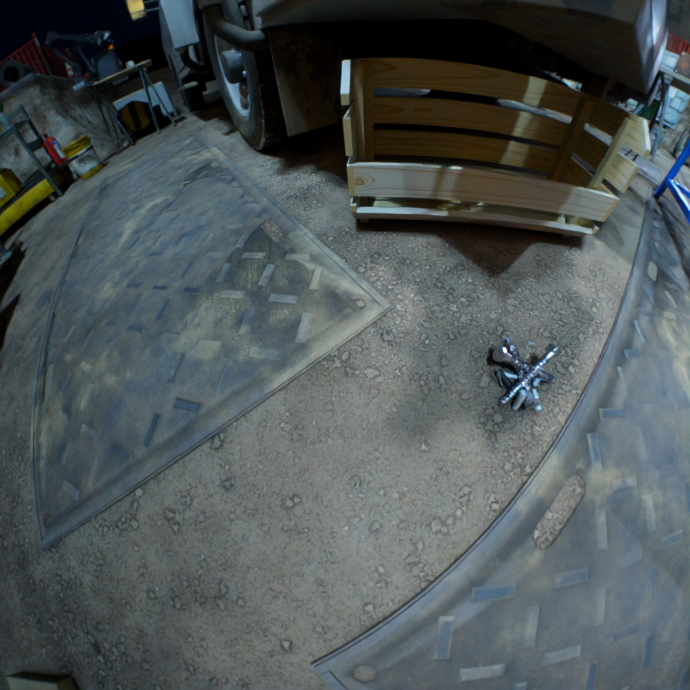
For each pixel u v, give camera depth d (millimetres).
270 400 354
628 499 221
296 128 628
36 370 349
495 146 571
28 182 1005
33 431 264
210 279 505
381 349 404
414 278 493
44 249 736
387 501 272
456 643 152
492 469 287
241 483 281
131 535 211
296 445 316
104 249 630
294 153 948
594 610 139
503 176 415
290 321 434
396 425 332
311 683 122
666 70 823
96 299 488
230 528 244
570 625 135
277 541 239
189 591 181
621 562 168
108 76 1211
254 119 770
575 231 501
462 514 256
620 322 406
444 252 539
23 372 348
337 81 588
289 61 473
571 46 200
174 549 214
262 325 430
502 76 418
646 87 258
